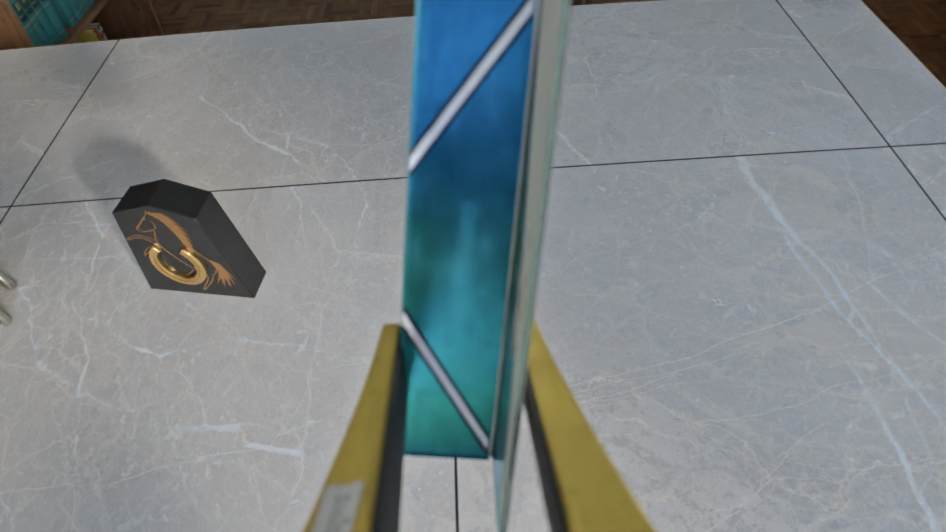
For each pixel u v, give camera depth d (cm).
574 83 74.4
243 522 41.8
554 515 8.0
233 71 79.9
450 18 10.4
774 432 44.3
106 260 58.6
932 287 52.1
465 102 10.9
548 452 9.0
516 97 10.9
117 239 60.5
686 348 49.3
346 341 51.3
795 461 42.8
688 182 62.1
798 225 57.5
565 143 67.0
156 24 235.7
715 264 54.9
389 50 81.4
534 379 10.7
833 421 44.6
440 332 12.4
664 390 47.0
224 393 48.5
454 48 10.6
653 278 54.2
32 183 66.9
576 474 8.4
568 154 65.7
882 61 75.0
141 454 45.4
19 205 64.6
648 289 53.4
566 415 9.7
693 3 86.3
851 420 44.6
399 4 278.8
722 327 50.5
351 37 84.1
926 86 71.2
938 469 41.9
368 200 62.4
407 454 13.3
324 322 52.7
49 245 60.4
